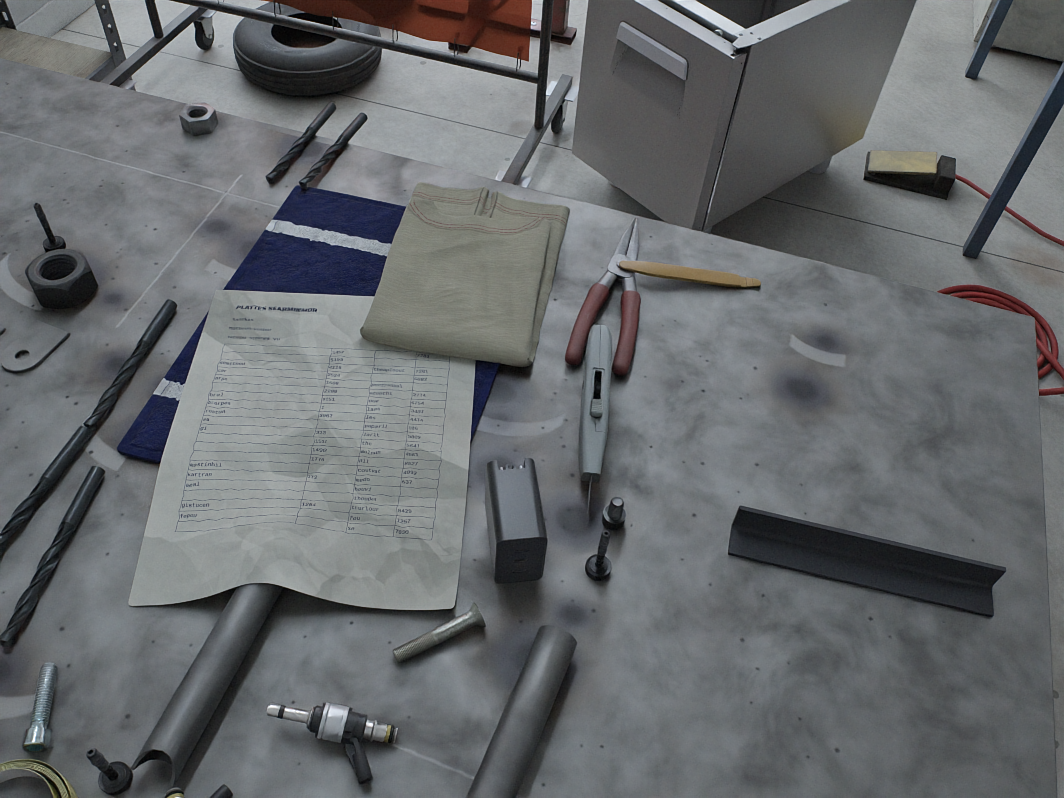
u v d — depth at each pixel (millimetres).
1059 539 1727
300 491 628
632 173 2099
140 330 719
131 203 814
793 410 709
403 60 2639
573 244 816
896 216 2323
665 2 1838
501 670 561
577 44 2756
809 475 670
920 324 779
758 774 531
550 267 786
